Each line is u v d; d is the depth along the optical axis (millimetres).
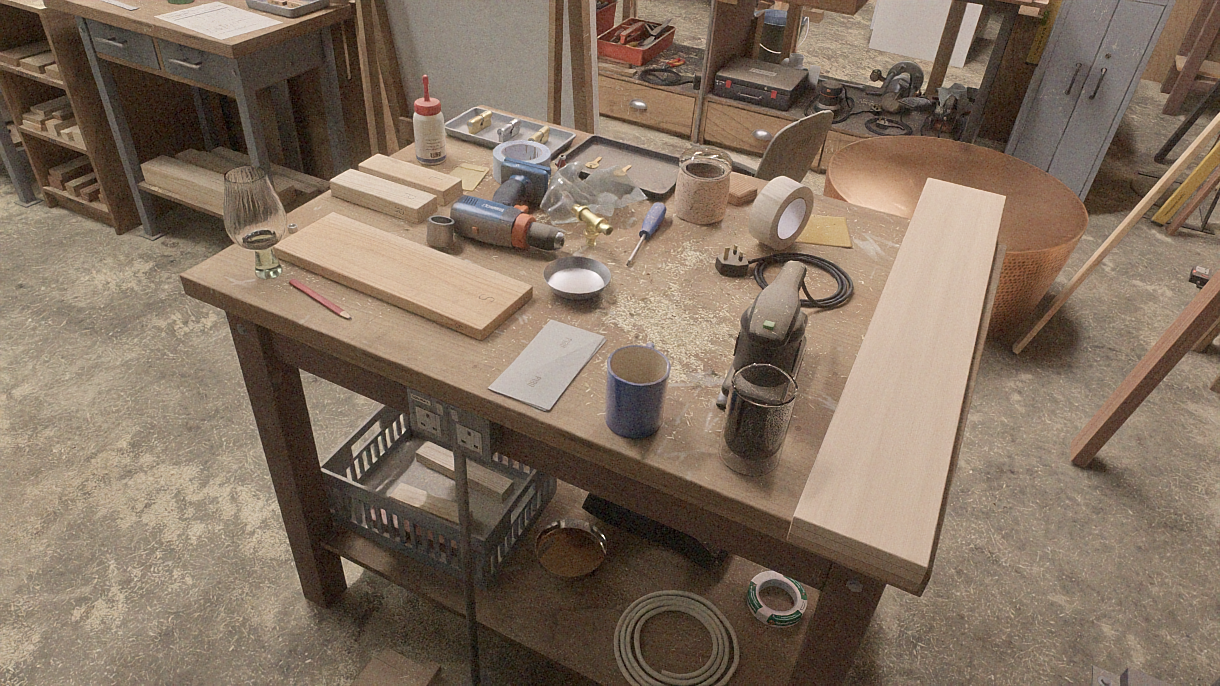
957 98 3494
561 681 1745
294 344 1375
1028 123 3481
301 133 3076
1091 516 2205
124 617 1803
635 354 1088
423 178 1554
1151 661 1866
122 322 2617
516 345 1221
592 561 1725
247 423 2295
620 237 1487
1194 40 4722
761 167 2058
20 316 2611
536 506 1770
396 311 1270
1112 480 2317
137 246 2967
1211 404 2611
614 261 1421
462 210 1417
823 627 1114
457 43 2548
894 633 1885
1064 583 2025
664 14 5598
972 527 2150
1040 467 2341
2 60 2789
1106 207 3672
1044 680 1813
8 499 2037
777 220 1418
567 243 1460
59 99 2993
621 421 1064
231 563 1929
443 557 1702
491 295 1281
